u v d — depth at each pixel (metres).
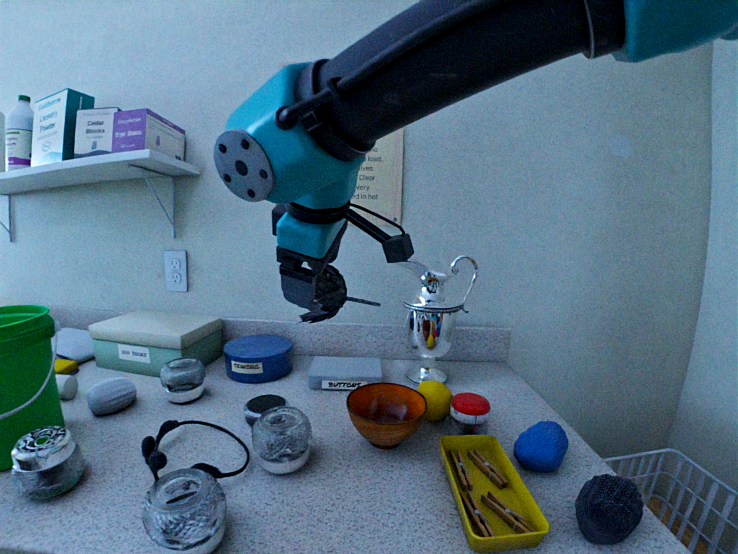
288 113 0.148
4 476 0.283
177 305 0.815
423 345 0.612
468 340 0.763
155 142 0.617
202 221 0.780
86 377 0.572
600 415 0.815
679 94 0.675
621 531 0.236
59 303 0.834
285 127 0.157
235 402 0.543
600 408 0.812
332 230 0.314
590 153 0.716
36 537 0.224
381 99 0.146
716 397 0.673
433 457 0.416
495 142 0.725
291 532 0.288
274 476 0.369
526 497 0.309
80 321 0.803
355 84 0.143
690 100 0.675
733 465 0.600
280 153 0.175
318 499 0.336
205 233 0.784
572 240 0.750
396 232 0.766
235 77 0.724
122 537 0.246
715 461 0.645
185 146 0.753
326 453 0.420
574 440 0.439
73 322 0.804
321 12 0.692
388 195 0.746
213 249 0.789
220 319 0.743
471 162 0.734
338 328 0.771
